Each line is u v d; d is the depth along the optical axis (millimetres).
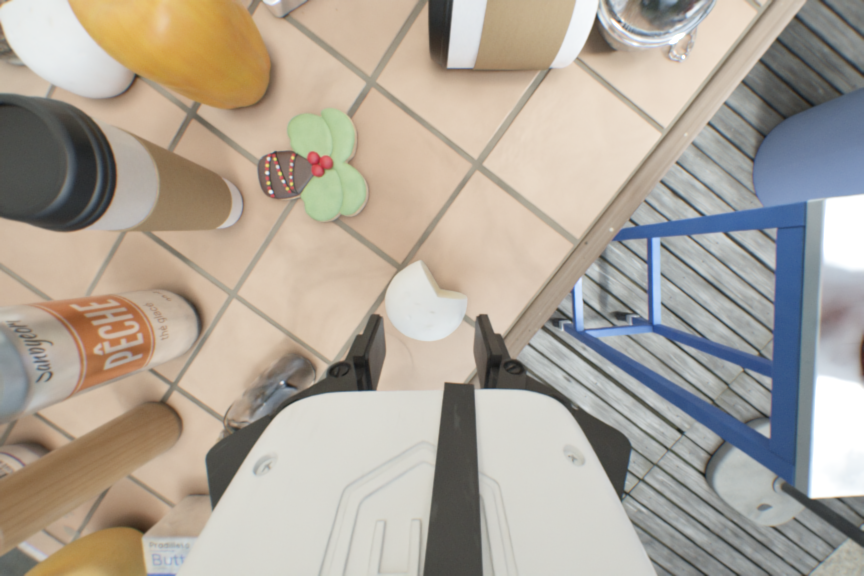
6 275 234
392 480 61
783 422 347
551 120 207
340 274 225
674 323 1121
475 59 176
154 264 229
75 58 180
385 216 219
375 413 76
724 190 1059
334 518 53
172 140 218
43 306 152
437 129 211
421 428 72
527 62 179
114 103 215
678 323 1121
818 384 311
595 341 822
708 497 1202
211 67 156
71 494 174
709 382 1145
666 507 1213
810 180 893
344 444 68
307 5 203
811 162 878
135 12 130
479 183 214
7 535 150
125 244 227
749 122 1033
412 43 204
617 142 208
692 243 1084
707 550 1230
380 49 205
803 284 314
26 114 115
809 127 896
